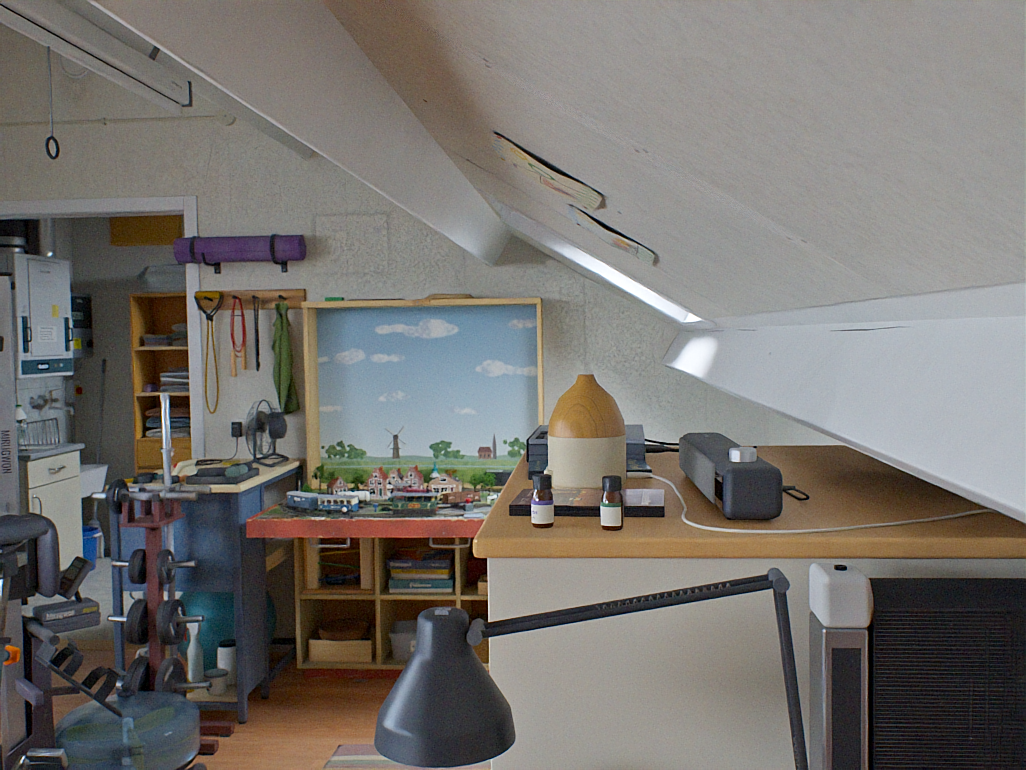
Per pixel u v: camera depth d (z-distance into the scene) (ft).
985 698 3.223
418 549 14.638
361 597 13.901
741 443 14.615
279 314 14.804
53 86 15.145
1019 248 2.326
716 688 3.666
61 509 19.630
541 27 2.802
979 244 2.469
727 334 9.300
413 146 7.135
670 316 12.332
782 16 1.812
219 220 15.050
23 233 18.667
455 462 14.938
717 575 3.645
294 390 14.927
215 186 15.029
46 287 19.284
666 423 14.685
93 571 20.855
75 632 16.502
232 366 14.895
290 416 15.115
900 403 3.606
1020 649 3.207
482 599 13.771
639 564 3.665
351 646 14.069
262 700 13.265
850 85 1.946
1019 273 2.515
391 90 5.995
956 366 3.283
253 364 15.119
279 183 14.951
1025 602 3.202
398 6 3.613
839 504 4.243
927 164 2.130
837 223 3.071
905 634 3.232
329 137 5.440
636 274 9.169
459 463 14.935
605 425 4.617
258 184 14.977
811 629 3.400
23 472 18.494
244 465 12.856
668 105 2.846
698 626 3.660
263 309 15.033
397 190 7.384
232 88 4.072
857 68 1.848
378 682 13.886
